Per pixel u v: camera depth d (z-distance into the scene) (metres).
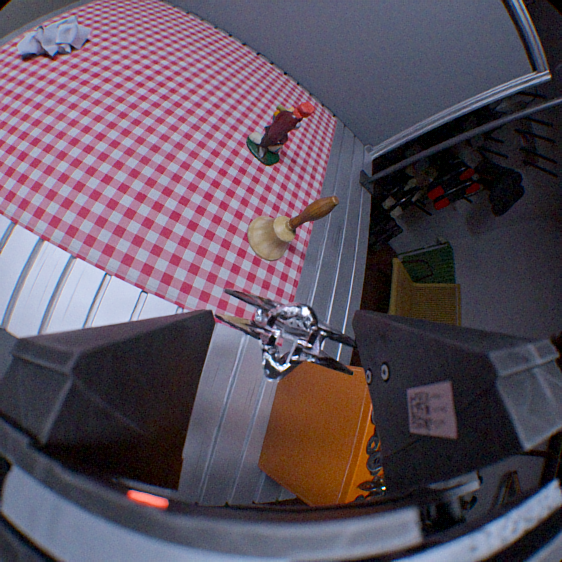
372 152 0.713
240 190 0.383
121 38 0.247
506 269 1.457
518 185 0.890
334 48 0.431
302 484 0.241
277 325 0.152
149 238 0.285
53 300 0.207
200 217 0.333
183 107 0.332
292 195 0.455
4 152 0.148
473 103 0.396
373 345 0.092
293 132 0.496
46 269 0.197
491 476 0.895
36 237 0.190
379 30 0.341
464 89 0.389
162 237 0.296
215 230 0.346
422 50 0.347
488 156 1.051
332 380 0.285
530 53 0.173
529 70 0.216
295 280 0.426
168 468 0.059
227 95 0.394
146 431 0.051
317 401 0.289
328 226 0.509
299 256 0.440
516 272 1.367
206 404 0.297
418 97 0.484
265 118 0.448
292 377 0.348
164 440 0.060
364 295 2.001
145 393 0.054
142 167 0.284
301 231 0.454
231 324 0.120
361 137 0.697
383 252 2.345
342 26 0.361
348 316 0.504
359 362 1.840
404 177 1.306
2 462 0.054
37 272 0.189
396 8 0.265
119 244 0.259
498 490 0.788
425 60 0.369
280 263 0.411
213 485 0.273
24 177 0.174
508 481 0.720
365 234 0.600
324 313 0.460
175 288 0.299
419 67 0.397
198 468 0.268
